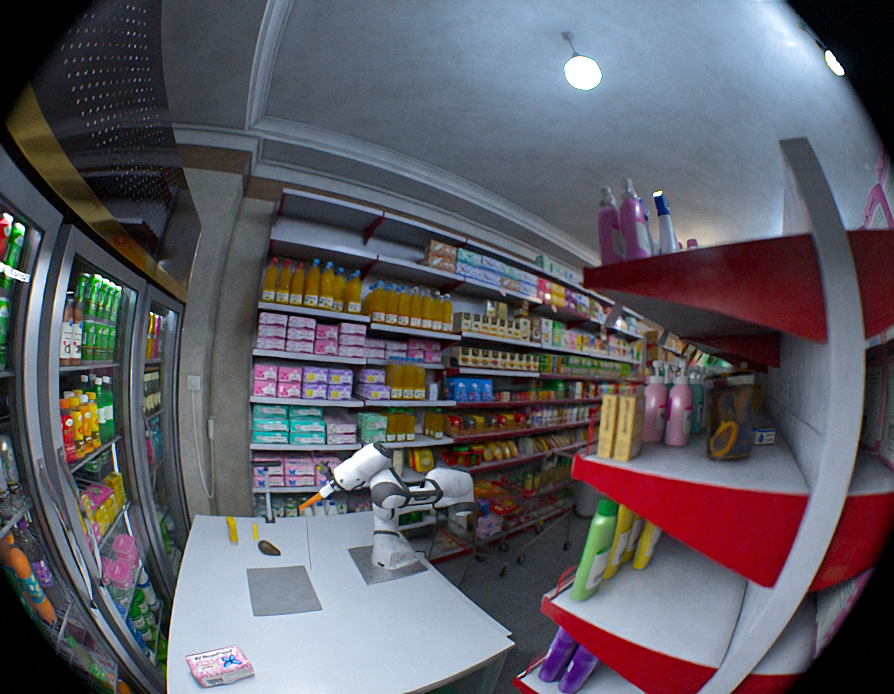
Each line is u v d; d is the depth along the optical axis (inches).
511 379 126.04
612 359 154.40
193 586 25.59
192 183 54.05
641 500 13.57
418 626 30.76
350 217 81.95
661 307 20.77
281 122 63.93
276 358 78.05
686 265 12.77
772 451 12.12
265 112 59.01
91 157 9.20
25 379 5.88
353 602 34.36
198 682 9.61
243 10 21.87
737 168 51.03
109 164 12.48
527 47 40.49
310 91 54.57
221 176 58.45
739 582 10.82
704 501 10.31
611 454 17.19
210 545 37.69
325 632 26.57
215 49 28.89
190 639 15.54
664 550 20.38
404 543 48.90
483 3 30.56
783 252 7.52
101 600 7.29
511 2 29.31
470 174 94.08
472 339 104.67
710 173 59.91
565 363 131.38
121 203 17.56
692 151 54.95
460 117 66.65
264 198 76.78
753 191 55.90
